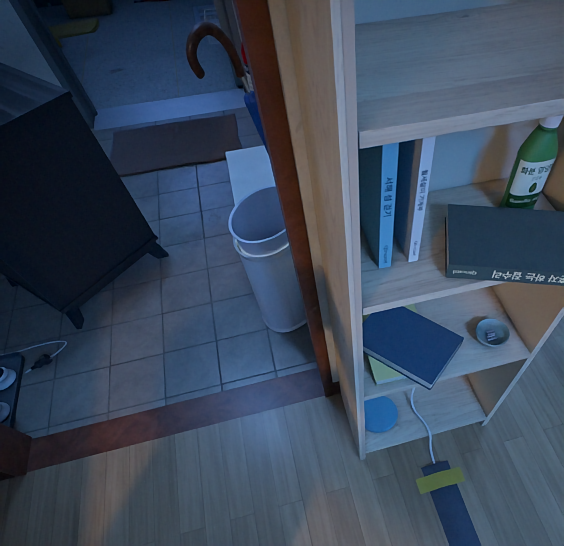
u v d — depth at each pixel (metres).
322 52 0.326
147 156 2.061
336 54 0.294
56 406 1.349
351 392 0.912
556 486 1.197
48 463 1.250
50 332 1.506
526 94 0.384
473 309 0.956
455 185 0.723
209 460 1.249
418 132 0.369
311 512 1.168
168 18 2.950
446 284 0.604
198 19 2.923
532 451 1.252
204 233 1.771
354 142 0.357
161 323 1.521
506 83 0.395
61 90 1.131
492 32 0.454
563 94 0.384
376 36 0.452
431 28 0.461
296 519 1.159
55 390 1.380
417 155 0.481
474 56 0.425
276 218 1.328
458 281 0.607
